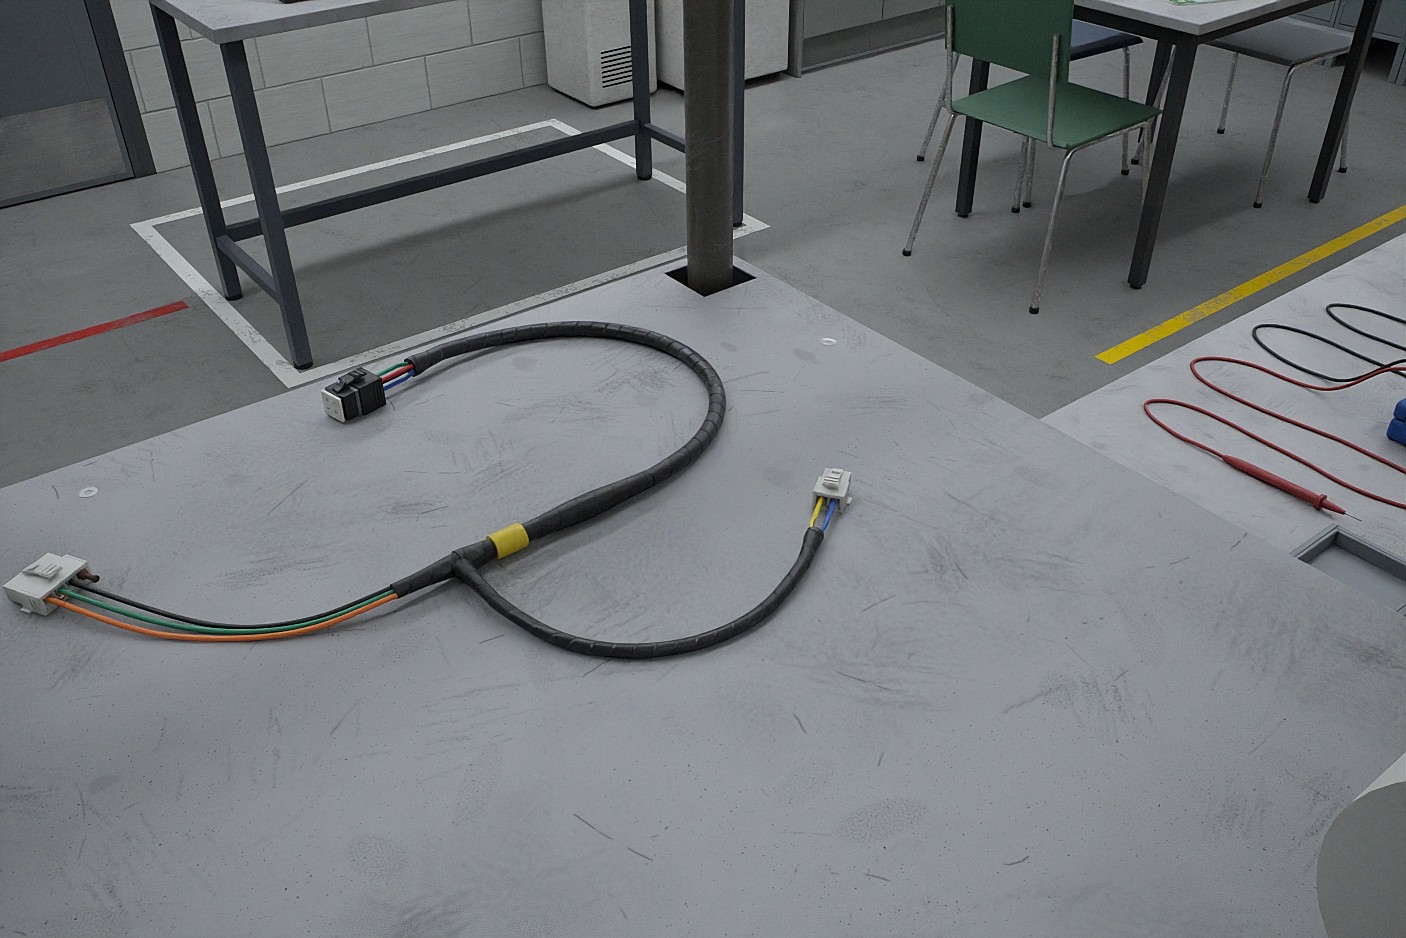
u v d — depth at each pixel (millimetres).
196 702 467
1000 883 400
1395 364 1237
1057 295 3432
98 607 511
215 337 3253
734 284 780
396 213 3911
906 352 683
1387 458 1187
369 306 3394
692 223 733
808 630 498
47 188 4000
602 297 738
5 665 484
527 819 421
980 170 4188
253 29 2630
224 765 442
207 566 533
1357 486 1150
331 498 573
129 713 462
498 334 684
